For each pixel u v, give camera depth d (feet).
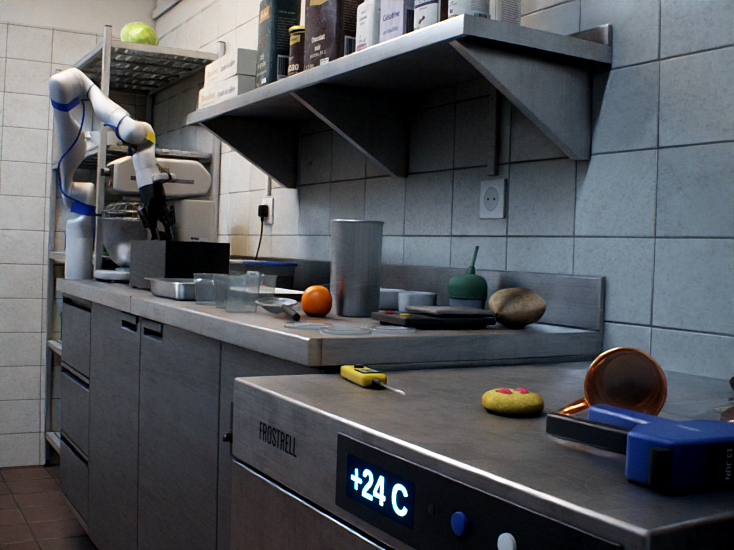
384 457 2.835
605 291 5.251
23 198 12.786
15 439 12.815
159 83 12.886
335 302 5.774
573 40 5.064
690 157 4.712
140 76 12.368
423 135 7.006
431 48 5.492
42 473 12.550
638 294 5.022
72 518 10.565
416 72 6.253
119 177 9.359
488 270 6.184
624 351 3.369
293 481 3.441
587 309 5.316
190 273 7.715
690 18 4.716
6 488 11.665
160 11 13.275
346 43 6.391
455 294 5.932
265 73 7.389
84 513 8.836
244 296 7.235
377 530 2.880
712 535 2.004
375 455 2.884
